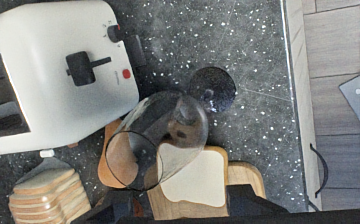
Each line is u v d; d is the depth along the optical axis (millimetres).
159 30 473
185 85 485
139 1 470
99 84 405
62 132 358
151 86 509
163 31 471
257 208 166
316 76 1264
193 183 500
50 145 372
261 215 141
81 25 391
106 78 418
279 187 479
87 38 397
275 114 446
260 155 475
